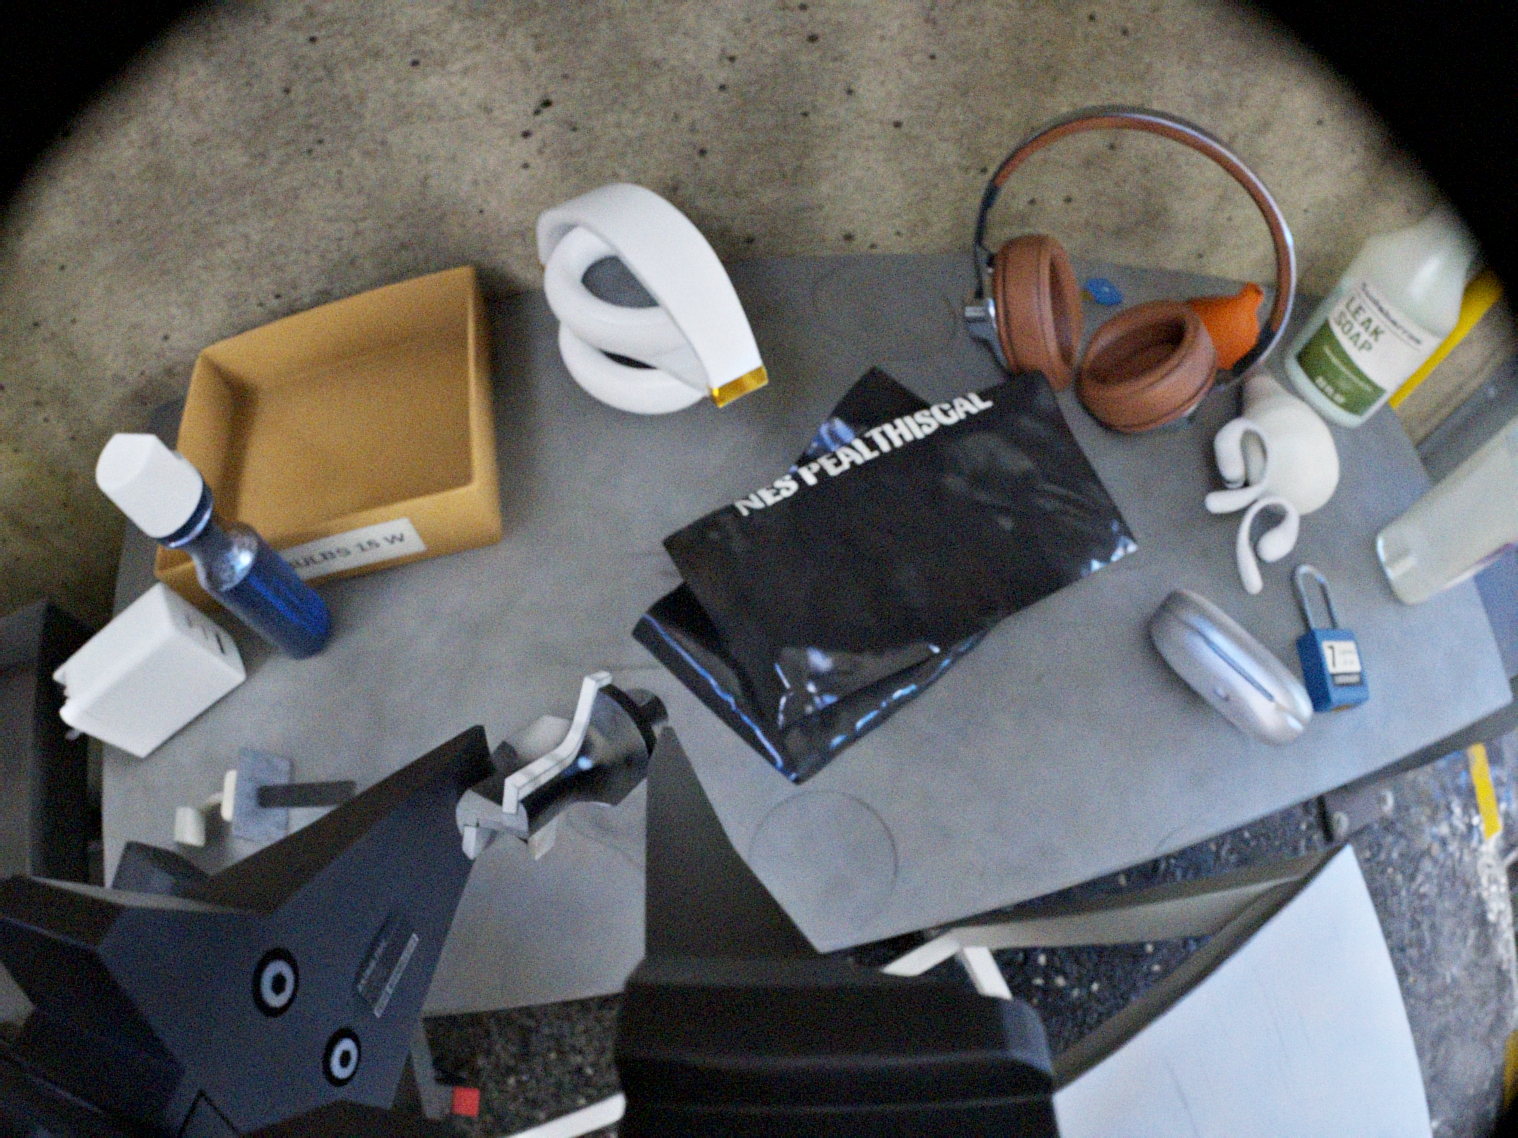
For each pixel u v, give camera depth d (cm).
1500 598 143.5
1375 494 39.9
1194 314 32.2
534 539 35.8
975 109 32.0
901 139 34.1
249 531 26.3
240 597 26.8
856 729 32.1
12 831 37.6
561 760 10.9
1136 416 34.6
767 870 31.8
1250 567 35.6
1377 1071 28.3
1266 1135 27.7
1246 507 38.4
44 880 5.6
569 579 35.3
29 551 45.6
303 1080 7.6
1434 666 36.2
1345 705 33.3
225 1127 6.1
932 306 41.4
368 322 36.6
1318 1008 29.6
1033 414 34.7
